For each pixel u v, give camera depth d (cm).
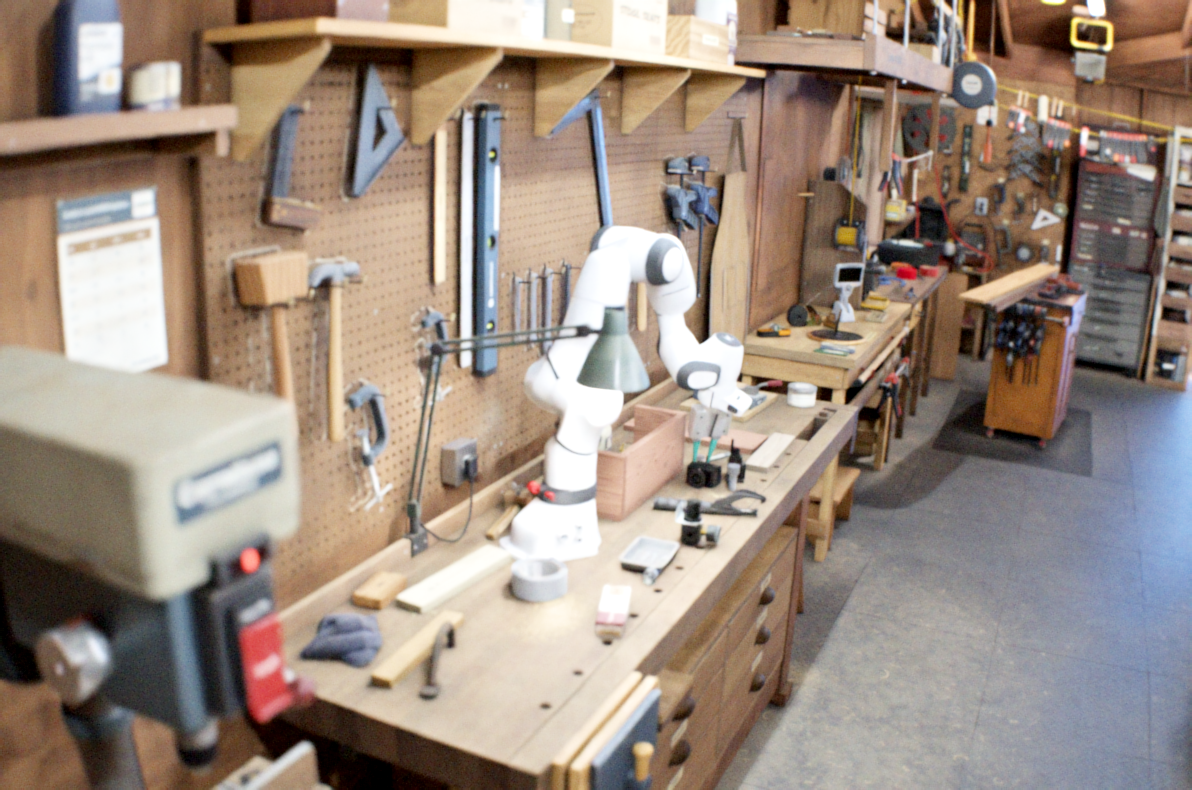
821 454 295.6
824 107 497.7
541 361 222.5
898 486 523.1
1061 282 595.9
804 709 327.7
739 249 385.2
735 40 310.8
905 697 334.5
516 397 257.2
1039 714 322.8
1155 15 590.2
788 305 489.4
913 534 464.9
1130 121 769.9
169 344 155.1
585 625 195.2
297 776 132.9
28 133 104.9
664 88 276.2
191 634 96.9
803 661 356.7
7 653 115.7
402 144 191.3
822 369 409.8
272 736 193.5
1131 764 292.7
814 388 335.9
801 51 319.8
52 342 133.8
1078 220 761.0
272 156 165.0
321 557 196.4
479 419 242.7
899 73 351.7
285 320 176.0
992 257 783.2
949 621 385.6
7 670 116.4
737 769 296.6
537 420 269.5
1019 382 585.2
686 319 357.9
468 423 238.4
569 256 270.1
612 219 290.1
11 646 115.7
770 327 433.4
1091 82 606.6
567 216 265.2
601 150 272.7
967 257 775.7
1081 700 330.0
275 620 100.1
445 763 158.8
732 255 375.6
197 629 96.3
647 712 170.6
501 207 235.0
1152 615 388.6
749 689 288.8
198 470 90.6
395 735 162.0
